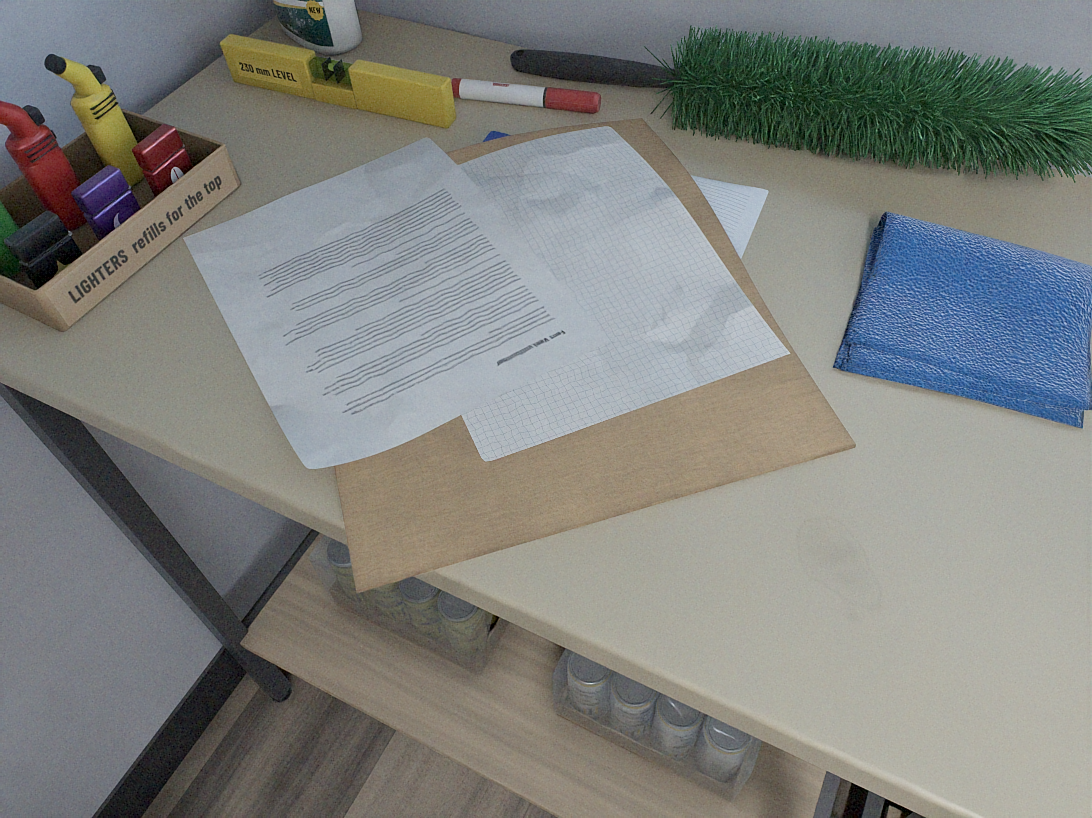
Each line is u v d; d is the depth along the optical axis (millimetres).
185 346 584
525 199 643
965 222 631
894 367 540
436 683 1081
